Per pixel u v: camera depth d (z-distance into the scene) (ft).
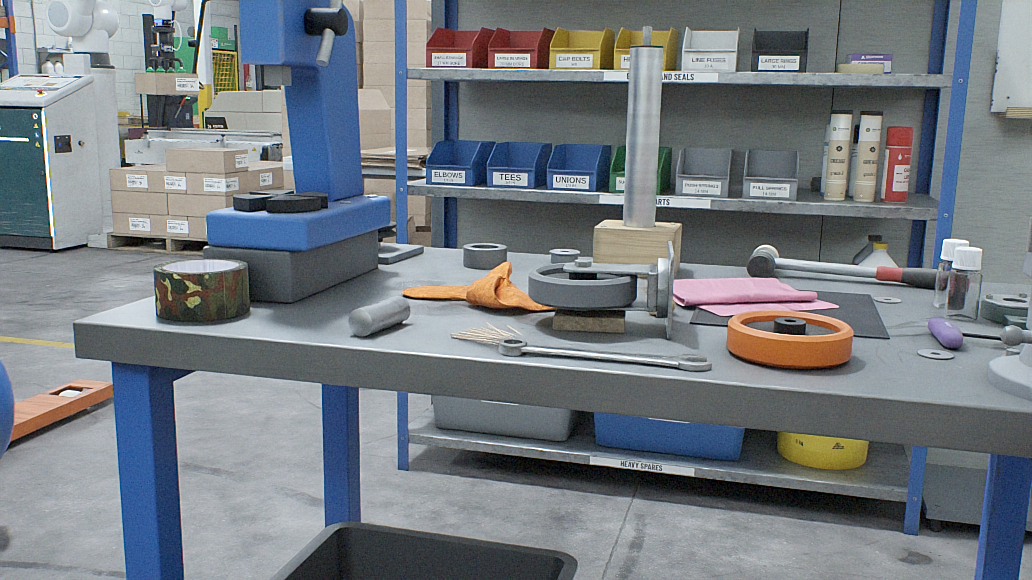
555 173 8.753
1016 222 9.050
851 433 2.845
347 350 3.237
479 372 3.125
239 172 21.713
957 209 9.165
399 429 9.532
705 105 9.596
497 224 10.411
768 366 3.095
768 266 4.549
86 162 22.384
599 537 8.234
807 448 8.837
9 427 7.711
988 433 2.742
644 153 4.564
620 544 8.112
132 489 3.753
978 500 8.596
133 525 3.786
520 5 9.894
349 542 5.284
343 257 4.294
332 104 4.211
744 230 9.729
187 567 7.577
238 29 57.534
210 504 8.737
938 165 9.135
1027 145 8.901
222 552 7.834
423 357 3.168
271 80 3.898
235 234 3.863
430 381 3.178
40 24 42.249
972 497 8.660
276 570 7.557
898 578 7.625
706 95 9.575
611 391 3.018
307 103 4.160
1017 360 2.959
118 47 47.290
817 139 9.378
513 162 9.628
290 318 3.621
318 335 3.376
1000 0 8.734
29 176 21.419
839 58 9.186
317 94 4.133
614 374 3.005
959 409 2.751
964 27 7.529
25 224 21.696
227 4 56.194
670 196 8.425
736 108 9.523
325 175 4.260
